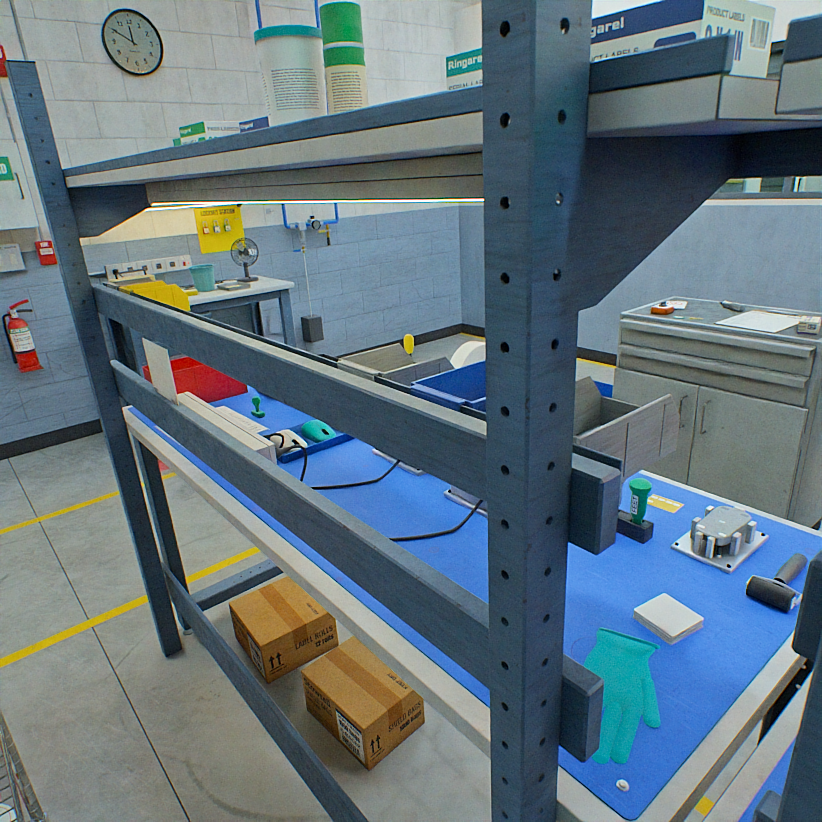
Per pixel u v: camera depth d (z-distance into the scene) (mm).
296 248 4713
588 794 663
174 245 4127
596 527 509
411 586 775
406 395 706
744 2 497
